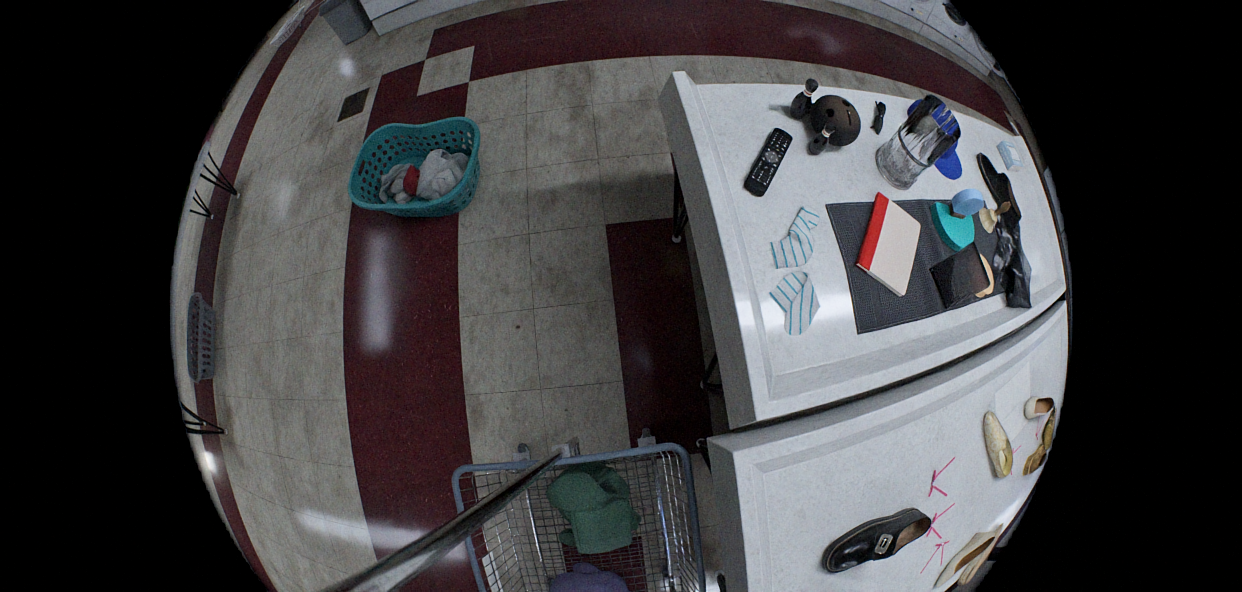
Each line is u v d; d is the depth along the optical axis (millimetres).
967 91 2053
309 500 1544
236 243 1823
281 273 1771
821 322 856
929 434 802
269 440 1596
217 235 1849
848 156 934
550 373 1676
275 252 1796
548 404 1654
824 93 973
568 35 2008
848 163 930
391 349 1694
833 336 850
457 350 1694
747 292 787
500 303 1728
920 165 788
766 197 909
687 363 1680
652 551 1538
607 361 1684
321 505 1543
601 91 1921
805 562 756
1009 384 813
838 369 804
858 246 885
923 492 773
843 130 843
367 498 1564
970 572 622
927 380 824
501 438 1628
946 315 856
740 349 784
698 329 1704
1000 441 733
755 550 695
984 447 782
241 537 1399
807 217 888
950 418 806
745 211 902
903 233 875
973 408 807
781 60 1978
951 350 760
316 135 1939
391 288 1745
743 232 893
